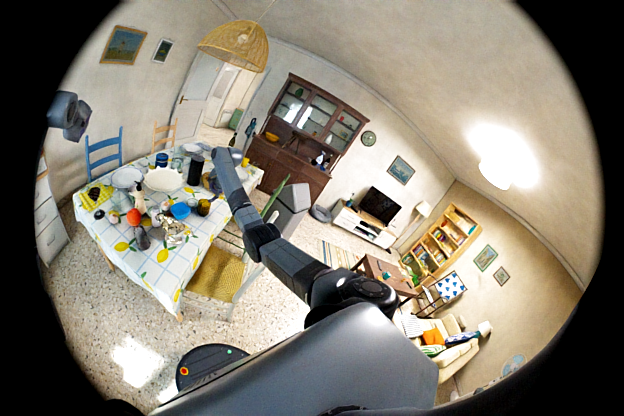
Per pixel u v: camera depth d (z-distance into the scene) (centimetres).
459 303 200.4
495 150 113.2
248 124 267.3
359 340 10.4
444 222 304.5
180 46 88.0
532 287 76.8
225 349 63.7
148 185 58.4
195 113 218.8
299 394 5.2
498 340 87.8
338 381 6.7
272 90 239.2
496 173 109.1
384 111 261.9
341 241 305.0
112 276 48.9
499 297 131.3
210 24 95.7
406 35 72.2
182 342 61.4
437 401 70.2
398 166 315.4
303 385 5.8
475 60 45.4
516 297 99.4
